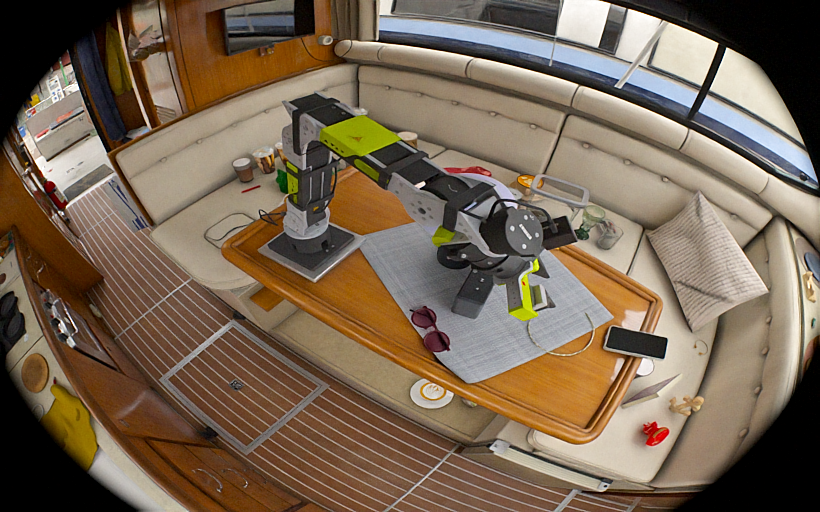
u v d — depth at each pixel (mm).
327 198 698
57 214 1730
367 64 1570
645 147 1131
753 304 843
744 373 663
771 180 829
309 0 1100
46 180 1639
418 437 1337
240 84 1298
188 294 1790
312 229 788
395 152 453
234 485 823
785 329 585
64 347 798
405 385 1303
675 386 849
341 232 880
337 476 1181
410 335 729
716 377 805
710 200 1090
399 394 1275
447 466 1235
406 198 437
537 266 482
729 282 852
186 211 1323
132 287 1789
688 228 1073
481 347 707
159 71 1081
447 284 819
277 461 1206
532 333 734
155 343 1557
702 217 1014
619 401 601
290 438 1297
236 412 1358
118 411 748
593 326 740
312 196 669
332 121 461
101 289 1755
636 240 1297
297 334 1437
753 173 863
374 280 823
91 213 2243
